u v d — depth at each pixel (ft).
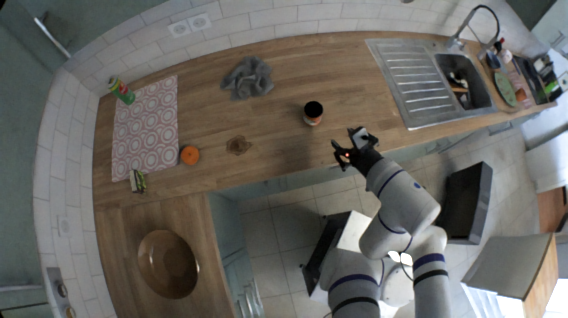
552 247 1.970
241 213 5.401
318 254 4.475
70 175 2.063
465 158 5.734
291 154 2.659
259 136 2.716
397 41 3.154
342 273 2.001
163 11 2.021
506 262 3.402
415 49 3.151
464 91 3.096
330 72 2.954
